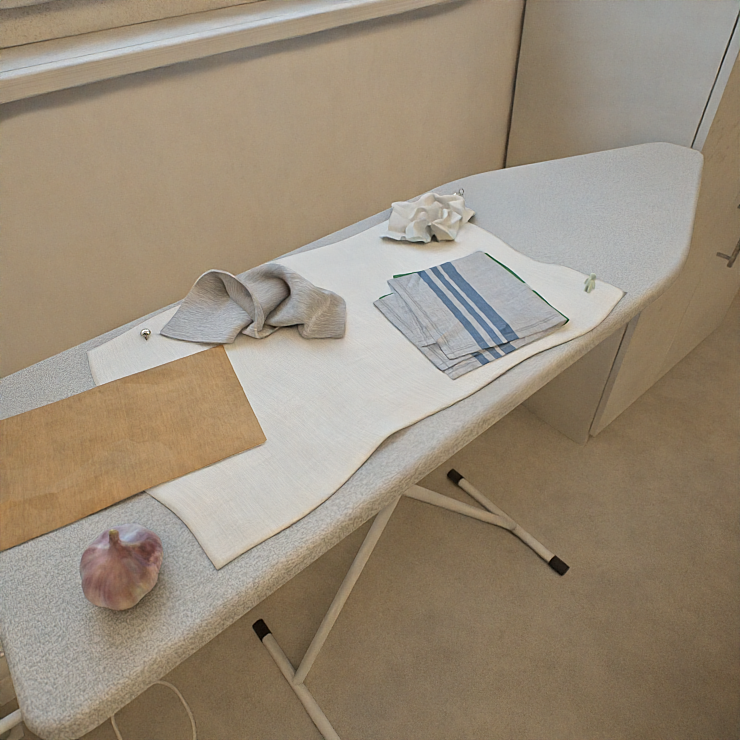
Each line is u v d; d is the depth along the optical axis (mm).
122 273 823
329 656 1157
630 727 1036
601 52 987
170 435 483
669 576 1249
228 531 409
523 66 1122
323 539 408
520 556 1303
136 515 425
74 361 569
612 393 1372
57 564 398
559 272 641
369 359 546
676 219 725
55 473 459
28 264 732
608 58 983
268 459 458
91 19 744
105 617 367
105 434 488
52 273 758
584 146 1100
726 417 1589
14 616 371
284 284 605
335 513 418
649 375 1528
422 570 1289
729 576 1242
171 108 747
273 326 590
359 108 948
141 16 780
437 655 1148
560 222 735
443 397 501
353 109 941
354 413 493
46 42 719
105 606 356
